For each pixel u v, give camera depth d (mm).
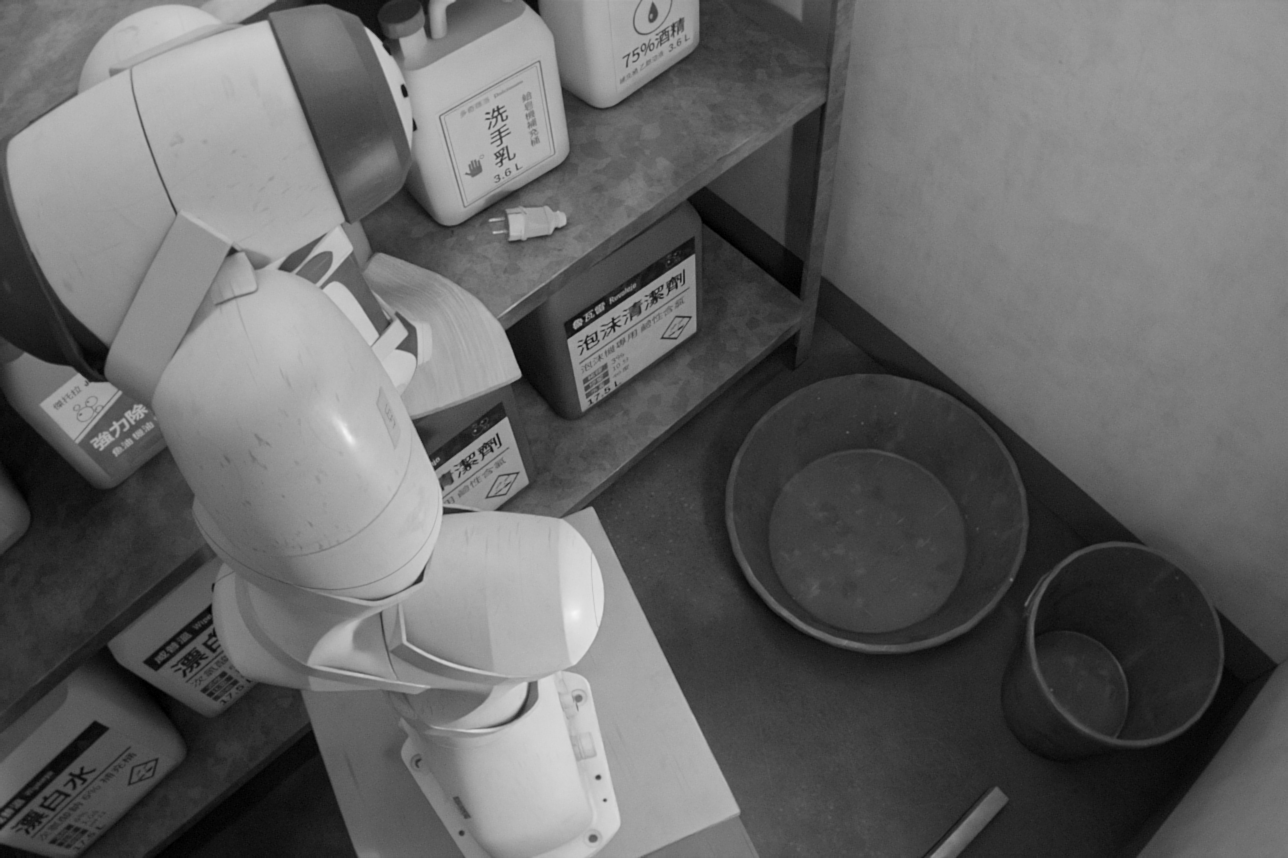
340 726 954
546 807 842
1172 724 1314
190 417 397
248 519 439
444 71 1033
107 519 1042
